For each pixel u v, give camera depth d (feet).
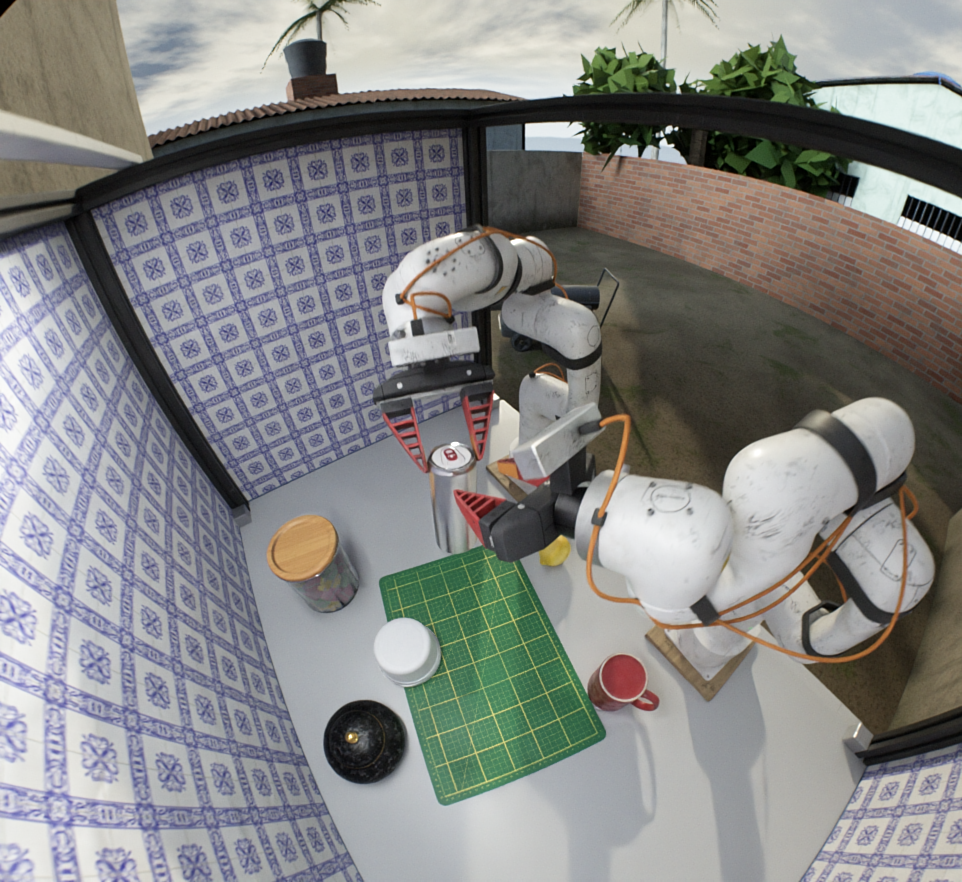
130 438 1.472
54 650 0.566
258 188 1.758
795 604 1.273
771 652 1.946
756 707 1.723
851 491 0.705
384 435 3.501
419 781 1.594
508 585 2.432
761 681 1.828
